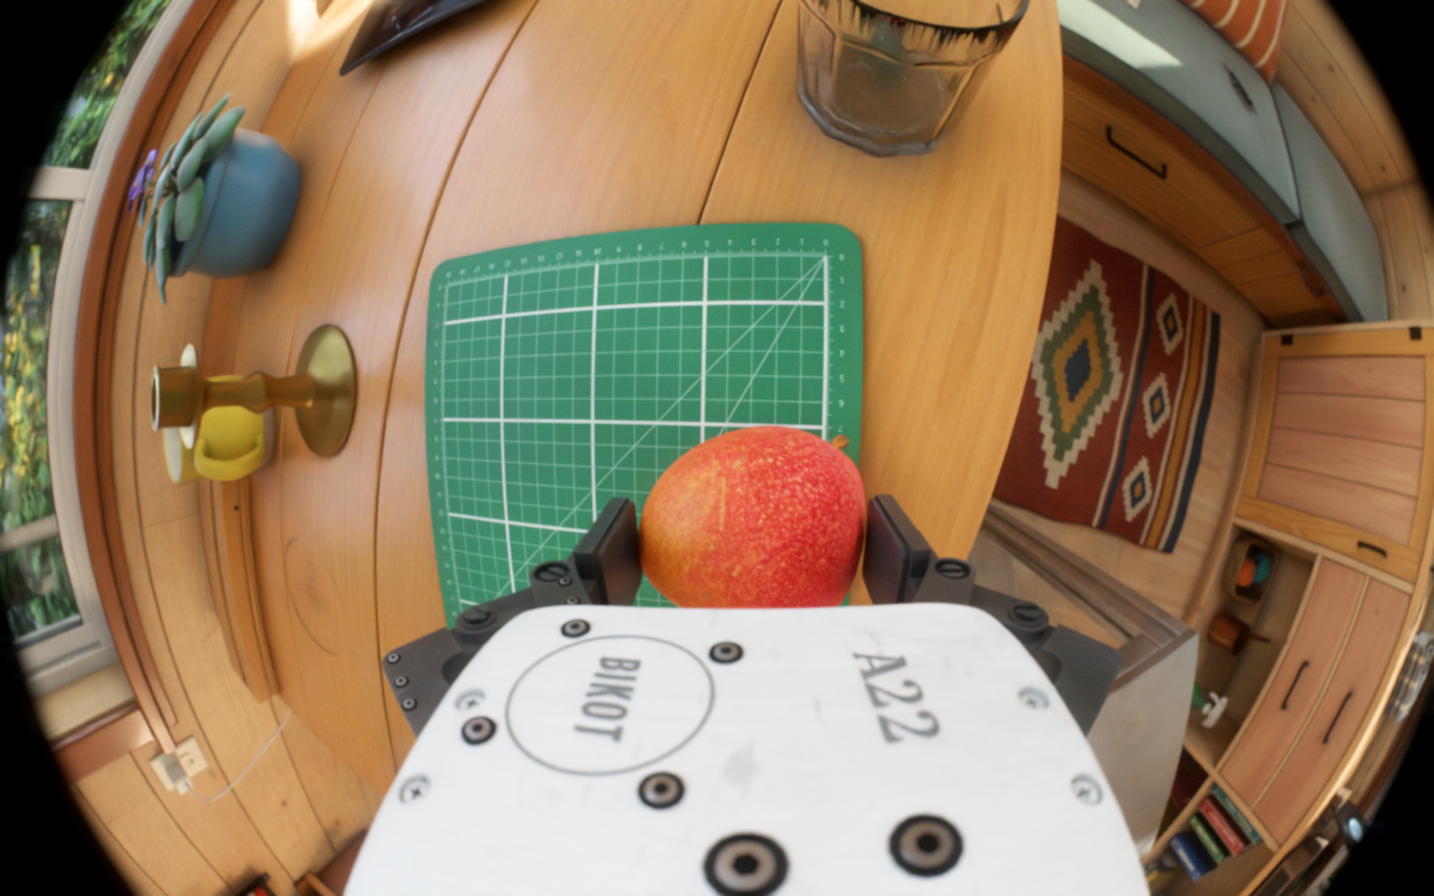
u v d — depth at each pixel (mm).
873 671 60
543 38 188
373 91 210
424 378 217
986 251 171
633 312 193
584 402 200
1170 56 309
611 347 196
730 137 183
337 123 217
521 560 213
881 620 75
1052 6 141
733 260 185
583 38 185
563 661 64
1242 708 593
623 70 185
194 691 257
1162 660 248
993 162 165
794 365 185
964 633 68
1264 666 574
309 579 255
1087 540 855
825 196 179
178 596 259
